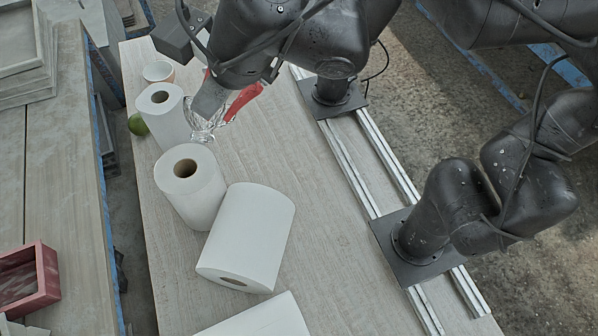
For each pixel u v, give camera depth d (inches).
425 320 29.41
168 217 35.60
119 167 50.31
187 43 16.09
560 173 18.36
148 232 34.71
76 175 32.50
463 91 88.93
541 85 18.43
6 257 25.90
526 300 61.46
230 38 12.88
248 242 27.42
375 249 33.96
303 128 41.94
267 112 43.26
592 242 67.33
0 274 27.09
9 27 38.80
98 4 57.50
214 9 106.91
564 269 64.46
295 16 11.93
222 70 14.49
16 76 34.92
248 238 27.57
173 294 31.54
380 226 33.73
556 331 58.70
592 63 15.38
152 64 44.76
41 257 25.75
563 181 18.06
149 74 44.93
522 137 19.05
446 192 22.71
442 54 96.50
